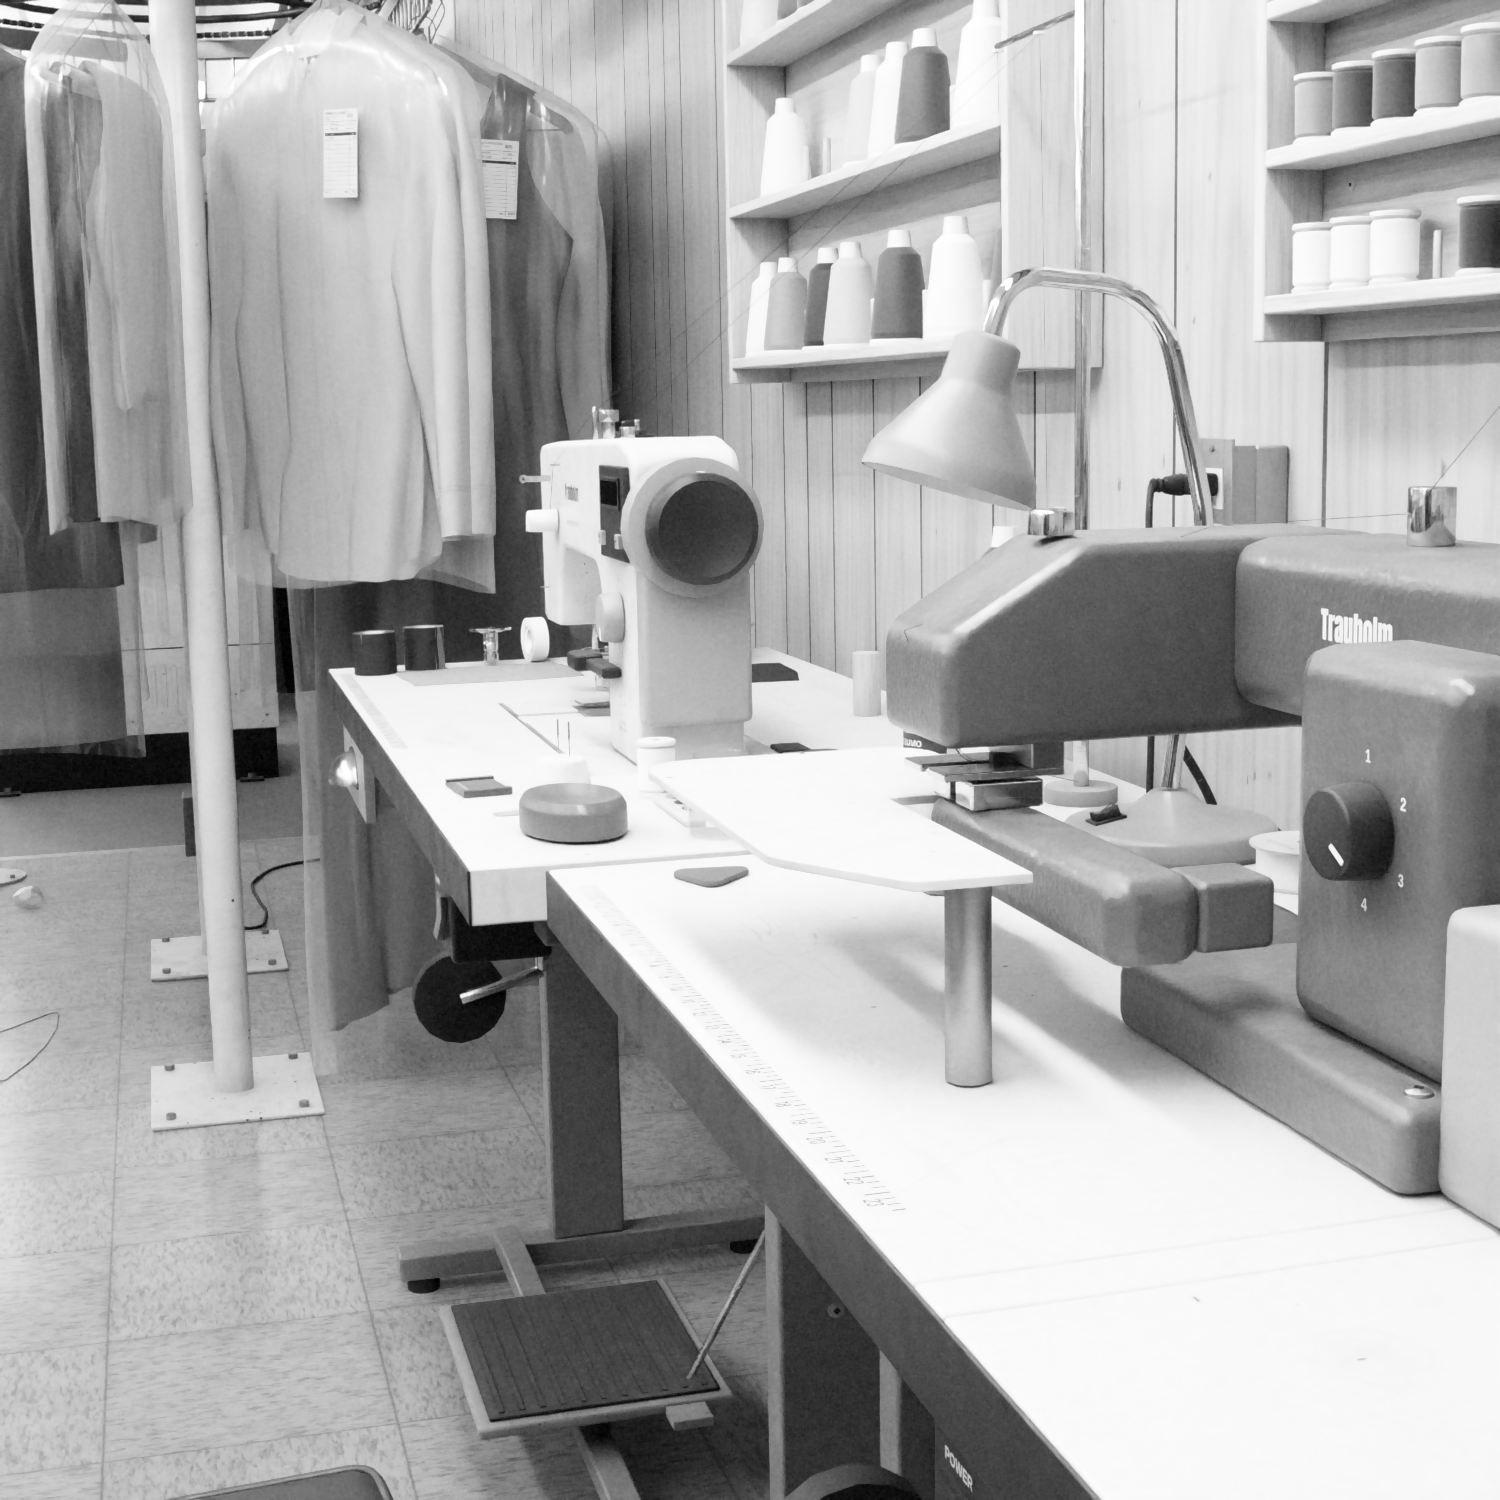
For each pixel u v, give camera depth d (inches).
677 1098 131.67
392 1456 86.84
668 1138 124.48
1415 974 33.00
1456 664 32.71
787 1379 64.48
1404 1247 30.34
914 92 78.99
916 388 88.41
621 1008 47.77
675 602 69.98
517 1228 103.40
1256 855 53.37
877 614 94.99
